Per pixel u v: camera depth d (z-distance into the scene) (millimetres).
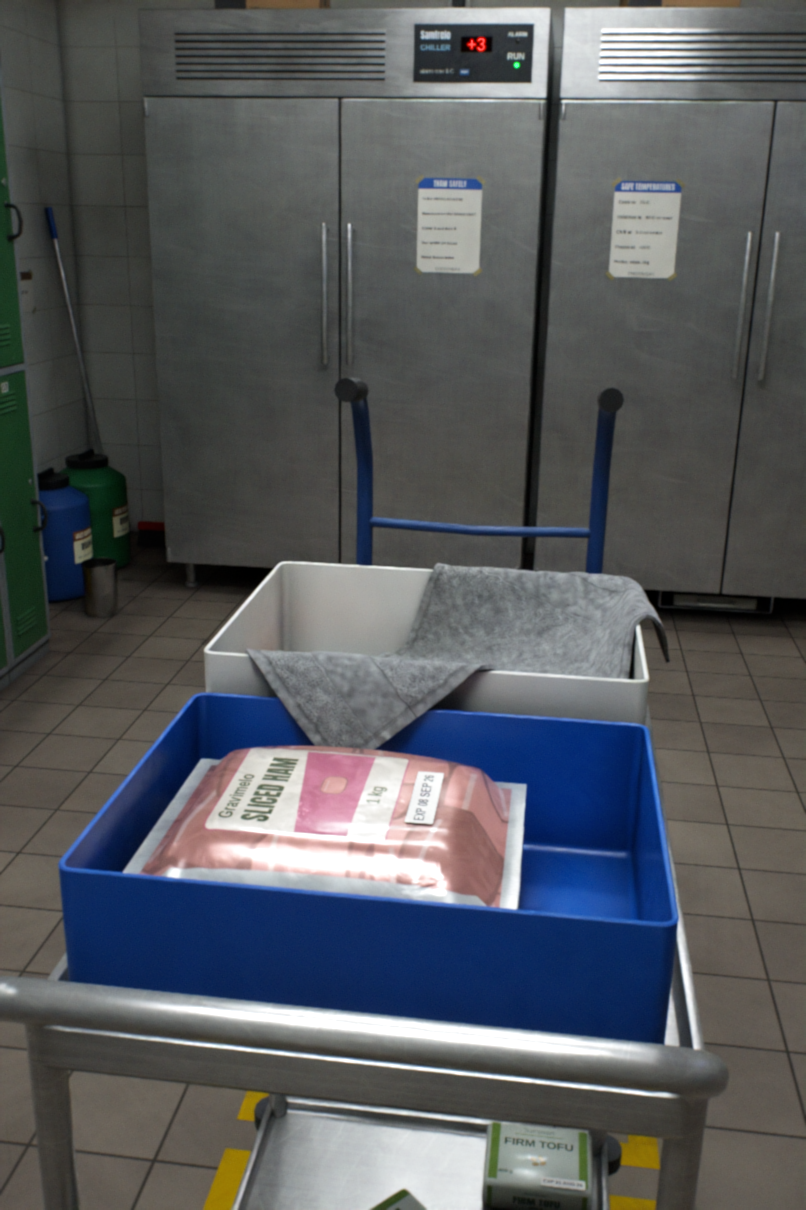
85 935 749
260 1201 1418
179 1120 1795
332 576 1302
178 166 3827
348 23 3626
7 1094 1841
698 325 3764
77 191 4725
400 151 3718
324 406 4018
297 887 780
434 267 3817
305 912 720
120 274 4809
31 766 2943
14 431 3371
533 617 1258
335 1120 1548
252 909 725
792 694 3499
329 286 3885
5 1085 1860
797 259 3659
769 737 3198
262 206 3831
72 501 4138
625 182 3654
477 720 985
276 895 719
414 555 4147
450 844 793
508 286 3806
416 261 3820
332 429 4040
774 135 3556
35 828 2644
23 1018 667
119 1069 765
